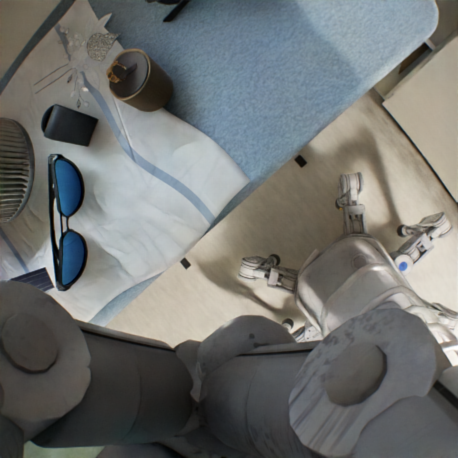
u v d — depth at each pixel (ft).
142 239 1.038
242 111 0.937
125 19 0.966
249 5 0.889
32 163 1.077
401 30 0.812
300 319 3.780
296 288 2.856
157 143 0.991
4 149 0.959
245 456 0.170
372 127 3.374
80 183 1.043
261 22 0.891
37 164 1.090
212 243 3.867
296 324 3.796
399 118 2.945
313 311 2.760
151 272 1.045
